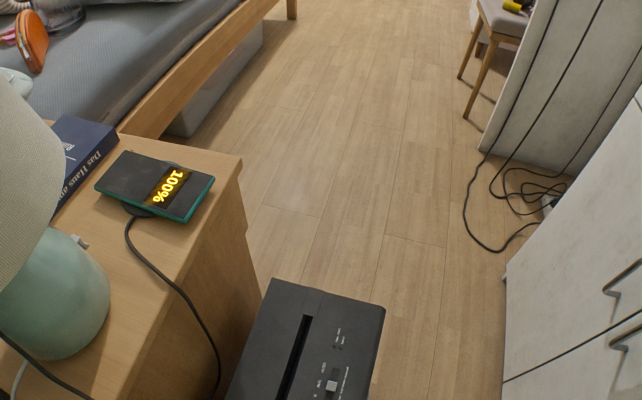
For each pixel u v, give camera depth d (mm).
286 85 1510
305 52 1687
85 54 801
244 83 1525
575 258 571
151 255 373
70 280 271
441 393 774
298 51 1693
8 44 911
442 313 900
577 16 786
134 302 339
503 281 950
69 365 295
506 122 1131
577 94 960
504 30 1043
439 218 1086
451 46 1769
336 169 1209
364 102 1436
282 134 1316
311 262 998
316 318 535
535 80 985
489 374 794
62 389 280
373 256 1008
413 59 1662
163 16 945
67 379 287
